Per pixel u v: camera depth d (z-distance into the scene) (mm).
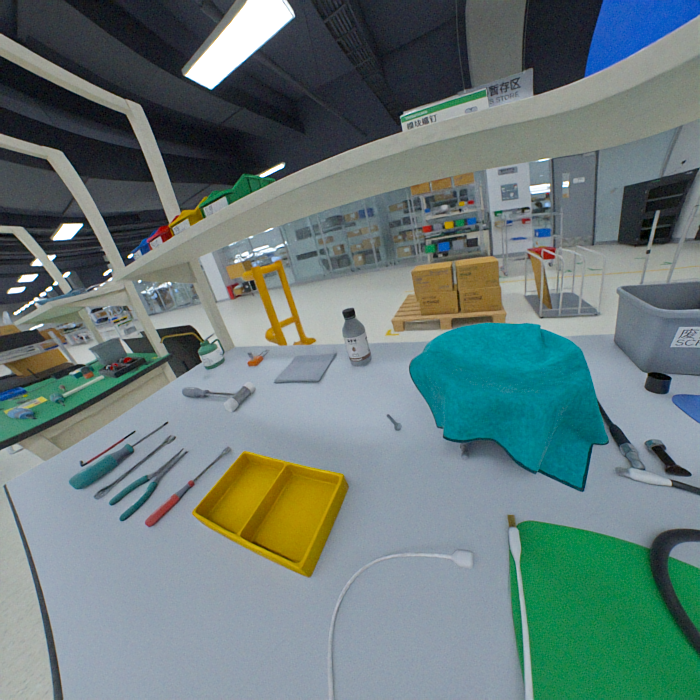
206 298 879
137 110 621
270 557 220
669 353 314
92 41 2351
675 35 144
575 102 169
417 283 2427
